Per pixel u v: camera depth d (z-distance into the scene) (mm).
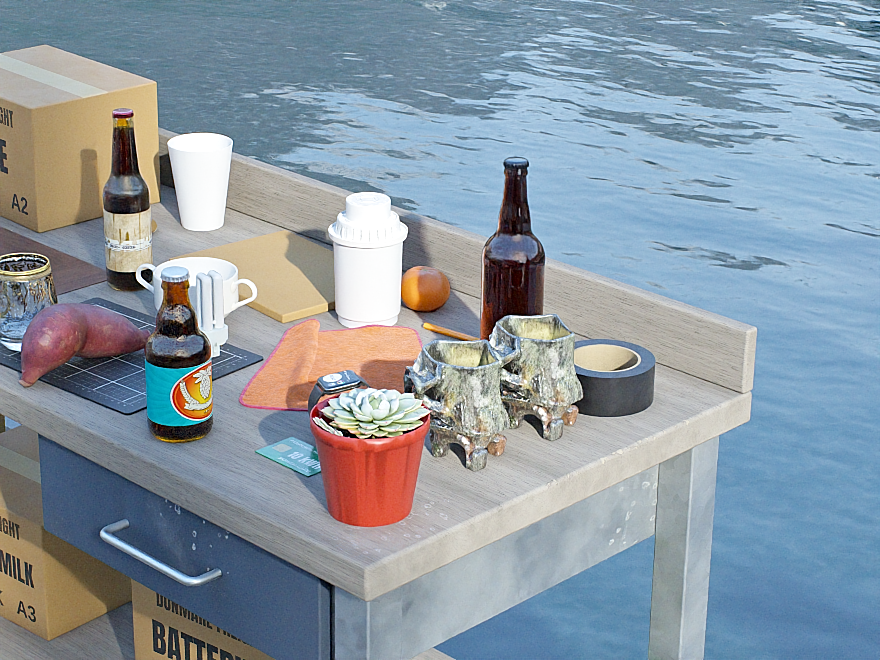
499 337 2310
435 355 2266
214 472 2226
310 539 2091
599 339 2459
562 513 2370
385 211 2567
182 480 2218
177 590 2316
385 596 2106
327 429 2083
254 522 2146
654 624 2555
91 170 2947
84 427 2330
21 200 2927
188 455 2263
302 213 2911
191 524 2263
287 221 2939
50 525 2471
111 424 2334
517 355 2273
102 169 2960
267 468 2237
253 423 2342
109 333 2470
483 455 2234
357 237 2557
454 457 2268
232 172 2997
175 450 2275
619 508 2449
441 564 2116
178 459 2254
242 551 2210
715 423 2408
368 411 2090
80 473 2395
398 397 2135
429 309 2652
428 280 2638
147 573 2350
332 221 2870
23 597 2928
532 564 2356
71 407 2375
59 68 3041
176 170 2904
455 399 2221
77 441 2344
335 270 2599
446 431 2247
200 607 2293
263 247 2842
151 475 2257
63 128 2894
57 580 2902
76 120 2906
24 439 3107
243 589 2226
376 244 2550
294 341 2549
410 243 2770
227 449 2279
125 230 2678
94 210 2971
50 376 2448
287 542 2115
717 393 2438
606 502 2427
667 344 2496
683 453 2449
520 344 2278
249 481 2207
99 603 2977
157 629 2748
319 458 2113
